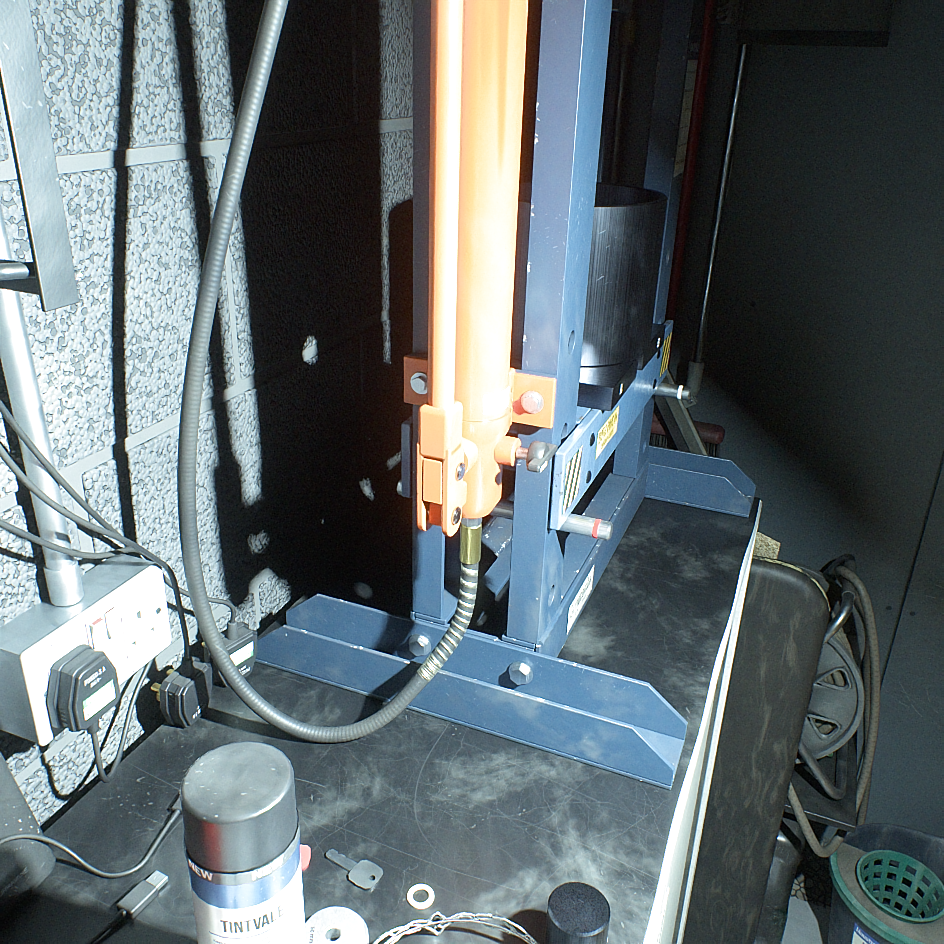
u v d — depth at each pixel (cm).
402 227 116.3
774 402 177.3
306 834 72.7
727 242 169.2
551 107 66.8
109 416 73.7
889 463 173.3
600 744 79.2
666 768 77.4
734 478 130.6
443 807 75.6
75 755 77.7
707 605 105.0
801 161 159.3
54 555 68.2
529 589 84.3
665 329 114.5
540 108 67.2
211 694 87.9
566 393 78.7
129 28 68.4
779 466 181.8
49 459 65.4
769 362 174.7
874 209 157.8
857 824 204.5
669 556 115.1
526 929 65.4
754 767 152.0
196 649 91.2
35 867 67.0
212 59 77.3
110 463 75.1
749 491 130.5
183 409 68.8
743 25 146.3
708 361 179.2
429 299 63.1
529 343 74.7
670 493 128.6
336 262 102.7
